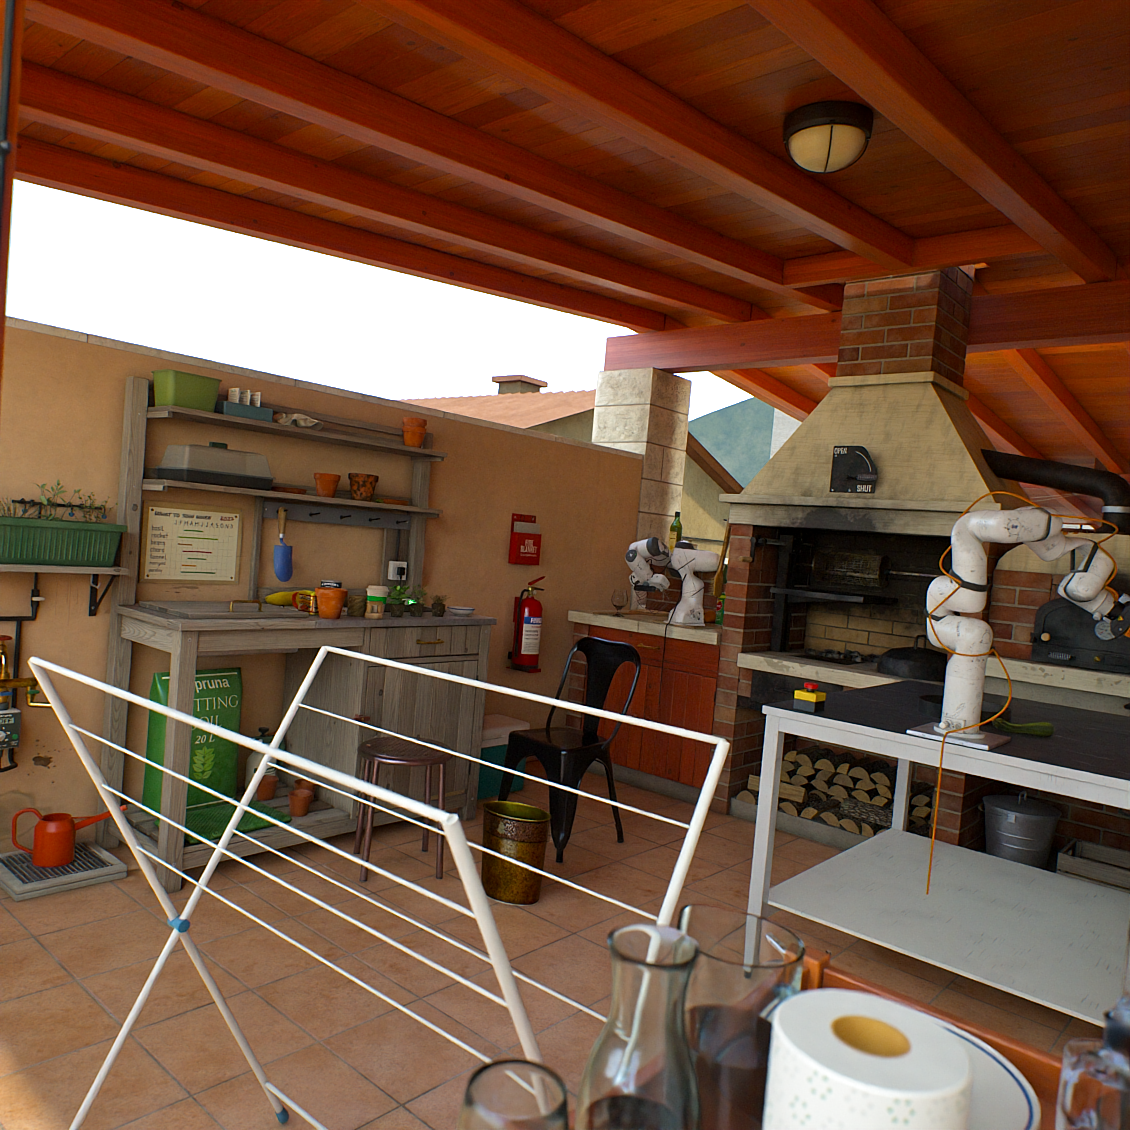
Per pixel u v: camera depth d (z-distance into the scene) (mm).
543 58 2116
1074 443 7485
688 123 2570
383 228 3937
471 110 2652
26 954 2461
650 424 5612
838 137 2547
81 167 3096
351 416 3965
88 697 3235
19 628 3024
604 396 5827
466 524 4538
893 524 3819
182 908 2826
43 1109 1846
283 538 3767
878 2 2004
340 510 3922
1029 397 6381
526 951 2734
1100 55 2216
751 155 2836
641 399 5628
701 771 4437
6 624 3014
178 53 2094
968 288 4268
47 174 3020
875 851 3248
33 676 3092
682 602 4638
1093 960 2465
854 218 3422
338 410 3912
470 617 3861
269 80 2267
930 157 2923
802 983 1016
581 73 2218
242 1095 1944
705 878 3475
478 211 3650
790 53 2250
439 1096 1998
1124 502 3451
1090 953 2511
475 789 3945
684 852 1173
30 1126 1793
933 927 2599
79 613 3186
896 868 3084
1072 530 11066
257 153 2915
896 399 4061
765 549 4393
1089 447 7070
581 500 5195
